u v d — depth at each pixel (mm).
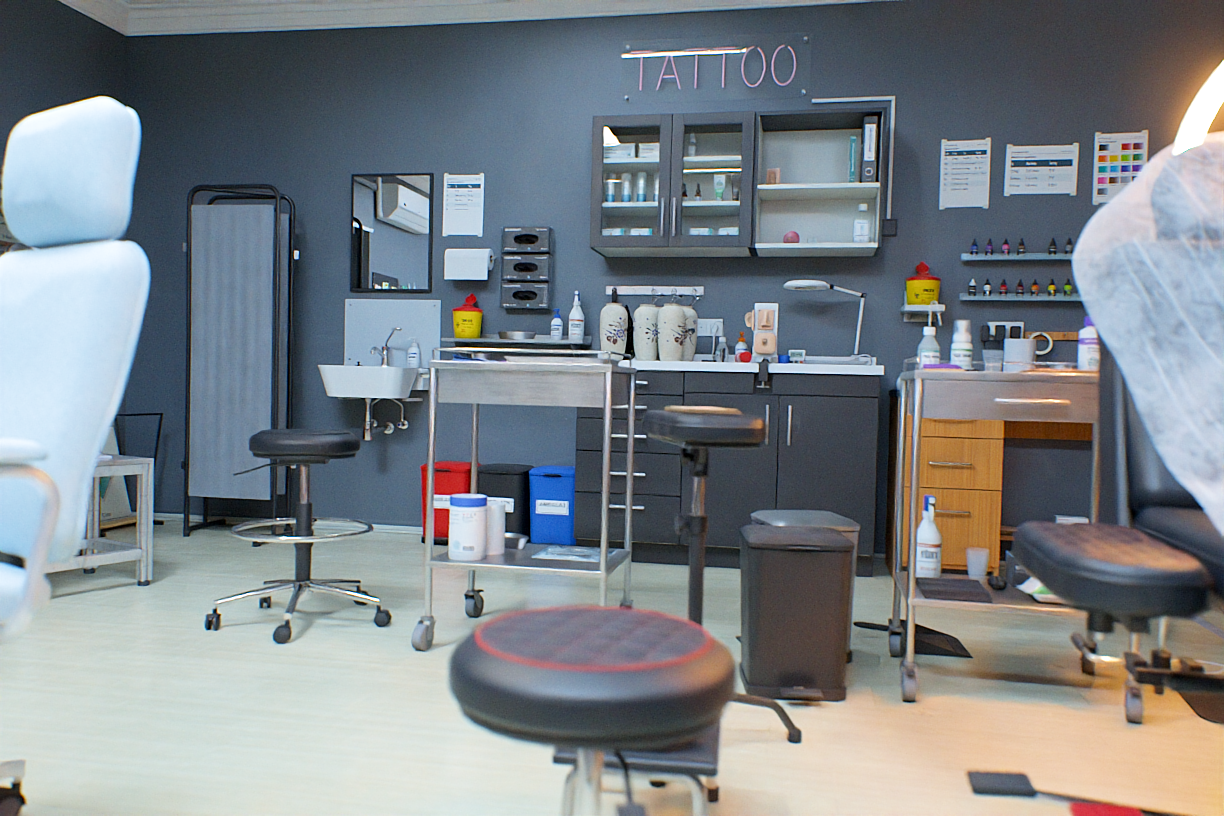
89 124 1543
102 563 3491
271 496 4642
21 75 4575
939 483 4033
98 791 1858
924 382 2494
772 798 1886
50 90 4744
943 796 1923
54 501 1356
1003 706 2485
